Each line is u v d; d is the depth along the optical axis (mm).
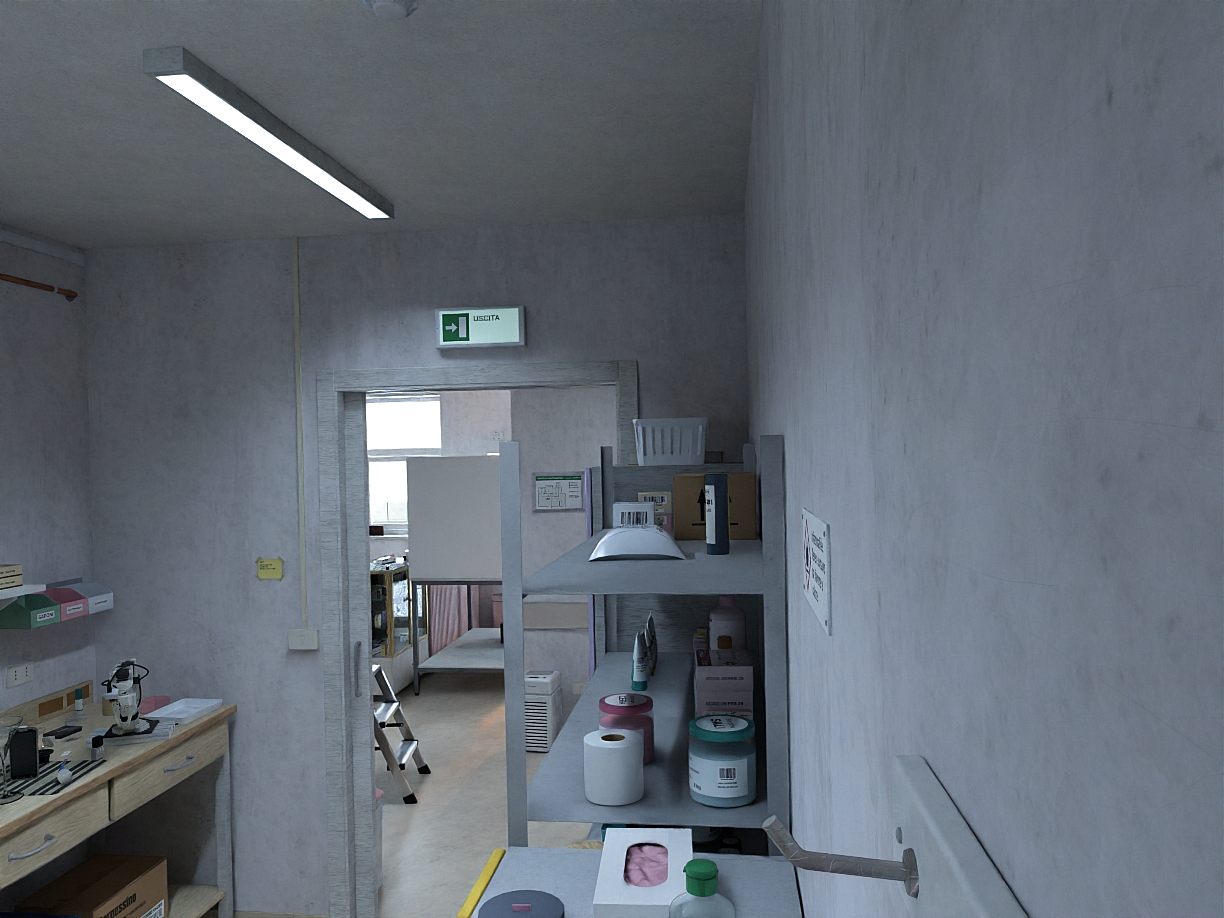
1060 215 243
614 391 5716
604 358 3293
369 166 2630
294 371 3449
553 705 5534
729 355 3235
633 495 2642
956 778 367
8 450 3157
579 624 5751
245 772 3495
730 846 2032
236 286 3475
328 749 3437
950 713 375
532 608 5789
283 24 1765
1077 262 232
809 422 958
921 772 401
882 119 501
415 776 5158
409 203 3020
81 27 1759
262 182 2759
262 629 3478
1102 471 220
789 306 1203
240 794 3499
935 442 392
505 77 2034
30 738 2659
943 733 388
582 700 2095
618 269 3283
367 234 3404
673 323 3259
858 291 601
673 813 1427
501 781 5049
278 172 2667
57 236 3354
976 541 331
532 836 4310
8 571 2922
